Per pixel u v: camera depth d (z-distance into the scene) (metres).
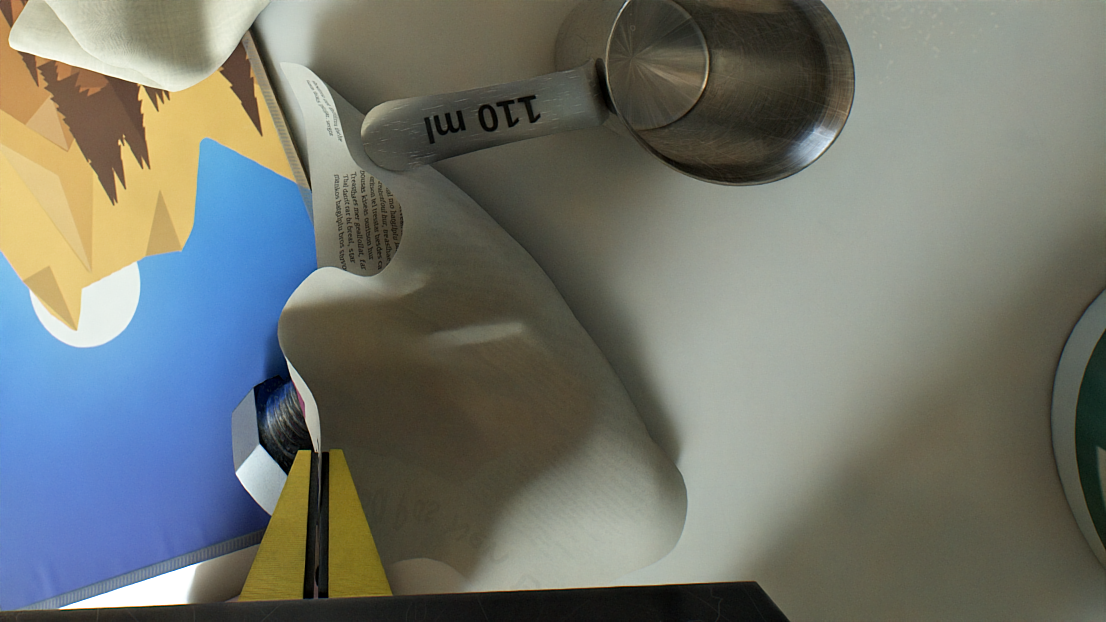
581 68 0.110
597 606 0.057
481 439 0.136
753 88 0.125
